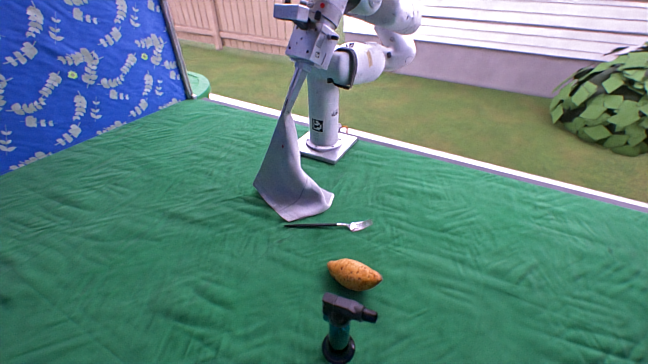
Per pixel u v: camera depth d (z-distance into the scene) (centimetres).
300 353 49.1
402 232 70.8
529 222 73.7
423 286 59.2
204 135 108.3
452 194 82.2
